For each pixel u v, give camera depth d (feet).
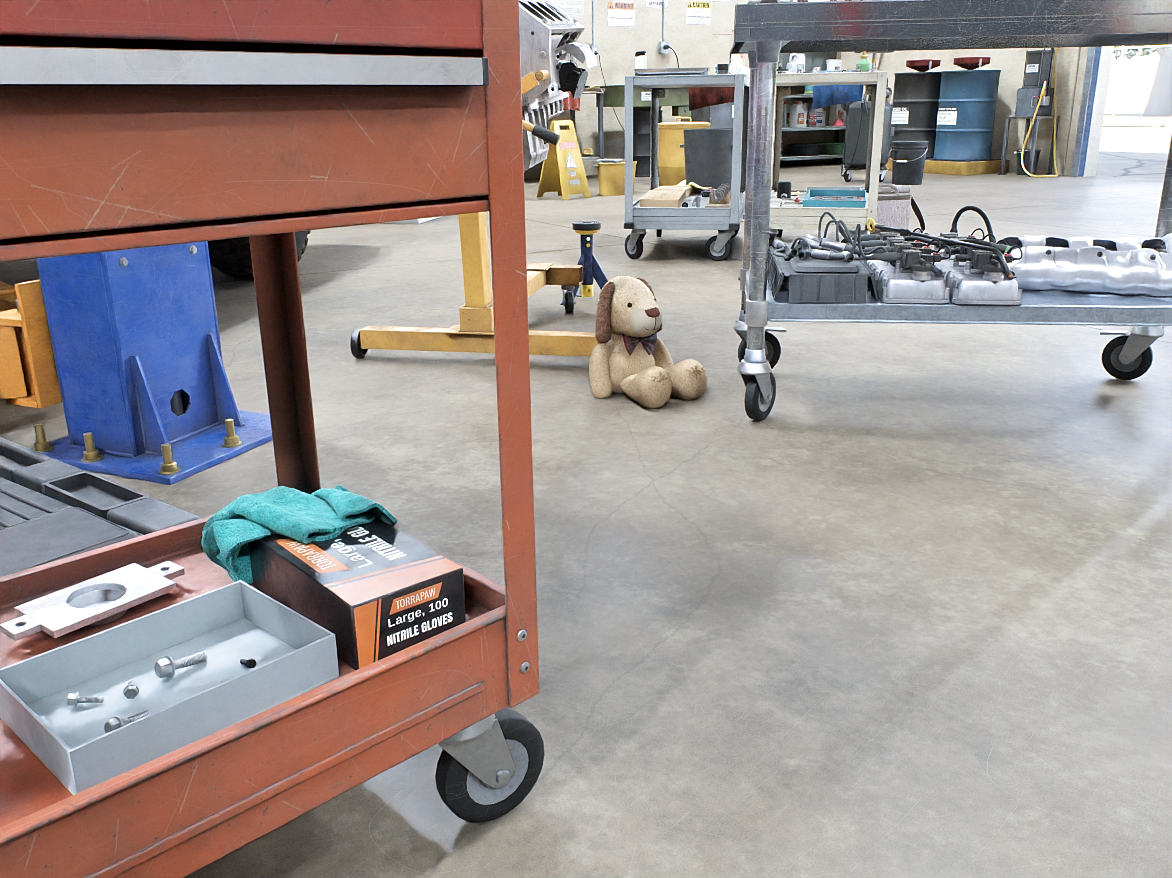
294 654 2.971
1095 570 5.497
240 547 3.585
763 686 4.455
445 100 2.696
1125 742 4.034
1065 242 8.712
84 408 7.415
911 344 10.588
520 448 3.161
